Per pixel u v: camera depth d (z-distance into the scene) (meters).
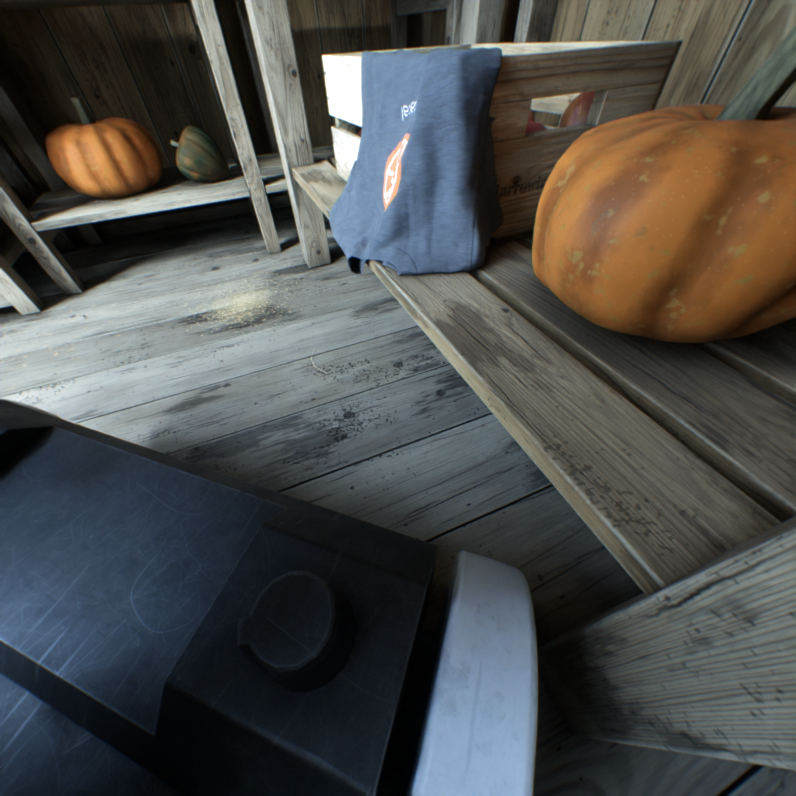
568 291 0.264
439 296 0.353
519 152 0.364
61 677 0.177
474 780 0.143
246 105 1.071
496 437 0.505
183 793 0.157
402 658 0.160
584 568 0.378
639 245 0.208
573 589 0.364
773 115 0.229
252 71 1.015
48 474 0.264
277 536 0.202
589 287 0.241
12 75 0.868
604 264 0.223
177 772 0.157
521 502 0.434
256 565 0.191
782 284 0.194
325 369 0.625
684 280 0.211
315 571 0.188
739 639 0.128
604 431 0.228
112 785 0.165
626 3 0.563
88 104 0.951
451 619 0.186
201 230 1.125
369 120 0.436
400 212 0.377
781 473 0.202
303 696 0.152
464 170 0.332
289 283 0.854
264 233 0.934
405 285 0.372
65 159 0.756
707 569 0.133
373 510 0.435
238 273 0.904
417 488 0.454
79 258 1.013
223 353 0.670
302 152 0.727
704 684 0.149
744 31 0.455
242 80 1.030
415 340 0.672
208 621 0.173
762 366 0.263
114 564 0.215
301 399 0.575
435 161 0.340
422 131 0.325
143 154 0.813
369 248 0.416
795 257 0.183
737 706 0.137
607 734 0.237
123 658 0.182
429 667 0.221
